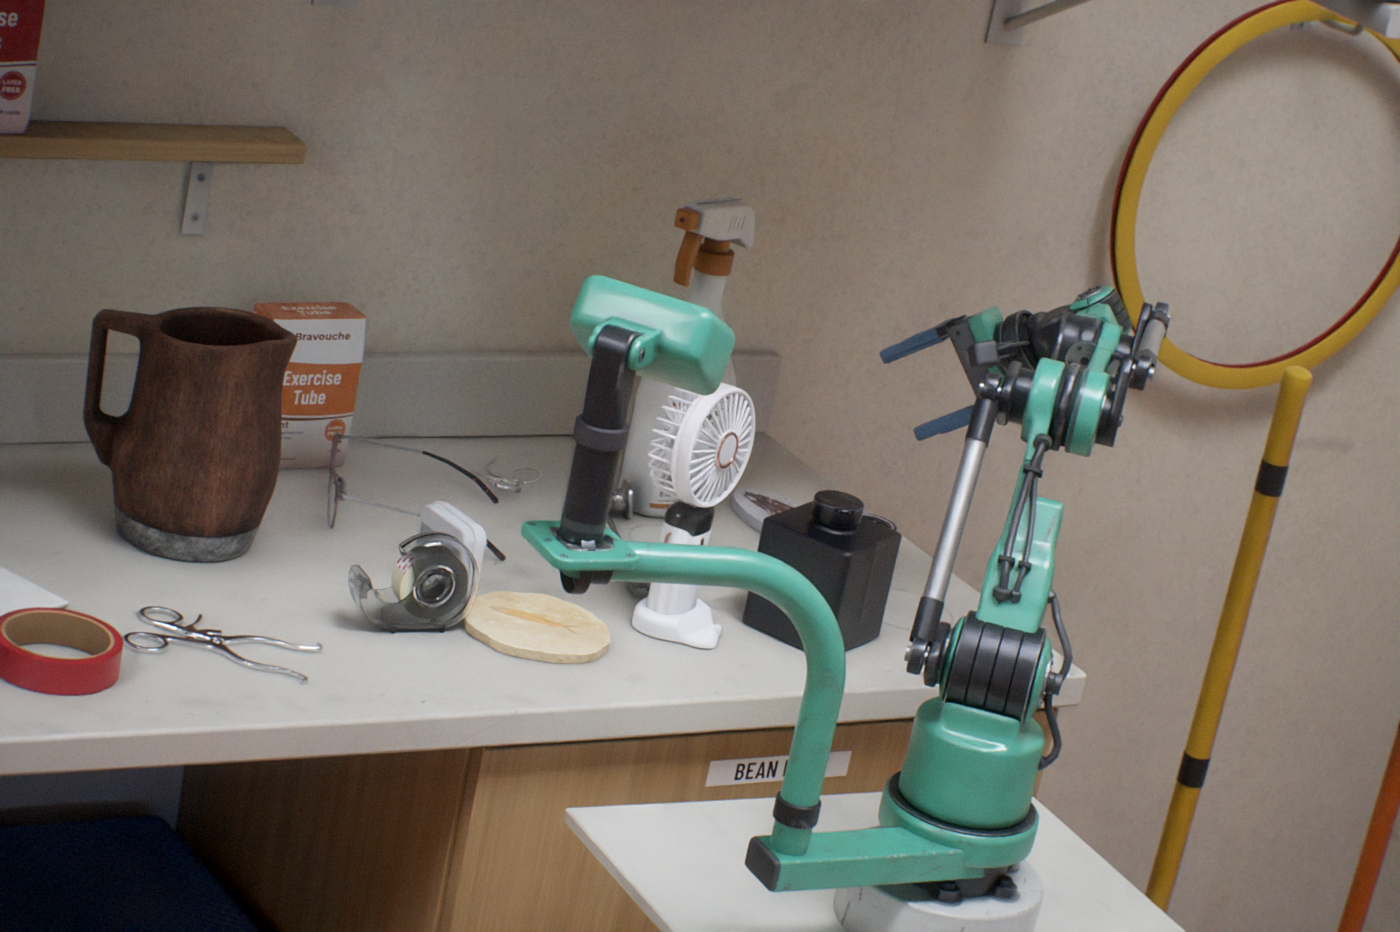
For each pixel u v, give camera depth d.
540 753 2.535
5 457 2.754
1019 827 2.372
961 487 2.361
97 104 2.724
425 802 2.584
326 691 2.456
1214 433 3.480
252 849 2.860
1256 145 3.357
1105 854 3.644
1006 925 2.368
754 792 2.655
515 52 2.899
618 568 2.149
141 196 2.776
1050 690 2.354
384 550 2.726
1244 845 3.751
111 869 2.827
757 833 2.518
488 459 2.963
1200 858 3.723
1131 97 3.253
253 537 2.661
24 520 2.640
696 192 3.048
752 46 3.016
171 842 2.893
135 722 2.347
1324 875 3.841
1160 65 3.256
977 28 3.131
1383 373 3.571
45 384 2.776
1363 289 3.508
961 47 3.130
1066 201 3.263
